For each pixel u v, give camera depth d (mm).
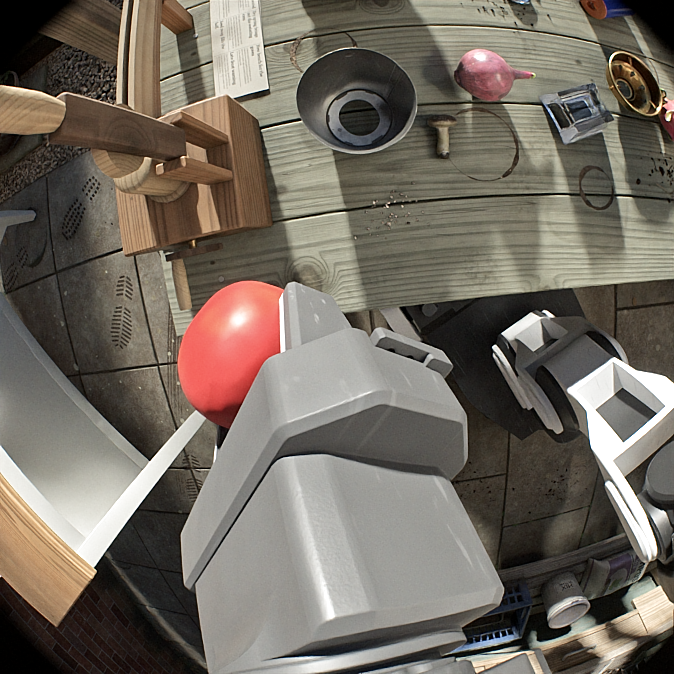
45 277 1347
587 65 390
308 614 54
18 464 836
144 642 1837
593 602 1376
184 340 150
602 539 1526
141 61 306
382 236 494
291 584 61
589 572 1265
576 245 474
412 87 364
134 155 223
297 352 93
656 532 308
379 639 60
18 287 1371
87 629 1397
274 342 142
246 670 56
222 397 138
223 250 511
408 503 80
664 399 404
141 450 1523
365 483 79
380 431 83
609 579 1200
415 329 1134
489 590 68
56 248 1302
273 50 428
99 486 1054
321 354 90
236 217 376
